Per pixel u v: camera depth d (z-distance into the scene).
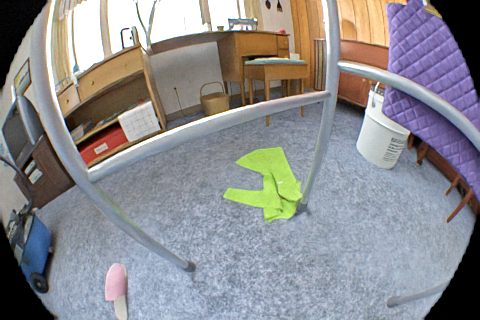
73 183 0.710
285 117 1.147
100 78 0.526
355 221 0.381
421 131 0.081
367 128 0.575
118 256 0.343
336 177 0.570
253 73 0.907
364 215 0.385
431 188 0.277
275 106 0.165
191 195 0.603
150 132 0.913
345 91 0.977
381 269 0.196
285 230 0.429
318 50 1.008
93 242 0.362
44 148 0.382
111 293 0.172
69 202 0.556
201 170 0.733
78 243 0.324
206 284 0.305
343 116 1.097
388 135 0.444
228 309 0.238
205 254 0.389
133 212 0.533
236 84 1.601
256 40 0.933
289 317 0.193
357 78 0.806
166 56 1.078
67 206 0.519
